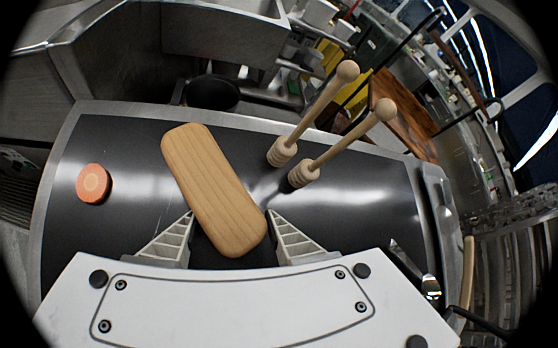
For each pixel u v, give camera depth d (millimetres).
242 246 90
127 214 95
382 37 1650
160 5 240
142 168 112
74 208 74
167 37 321
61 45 71
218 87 892
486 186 1445
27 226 328
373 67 2038
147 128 125
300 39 1084
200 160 100
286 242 93
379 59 1891
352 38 2222
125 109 121
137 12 176
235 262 114
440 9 339
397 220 204
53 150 75
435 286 171
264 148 164
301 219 149
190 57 703
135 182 106
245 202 101
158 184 113
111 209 90
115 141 108
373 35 1796
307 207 157
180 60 554
